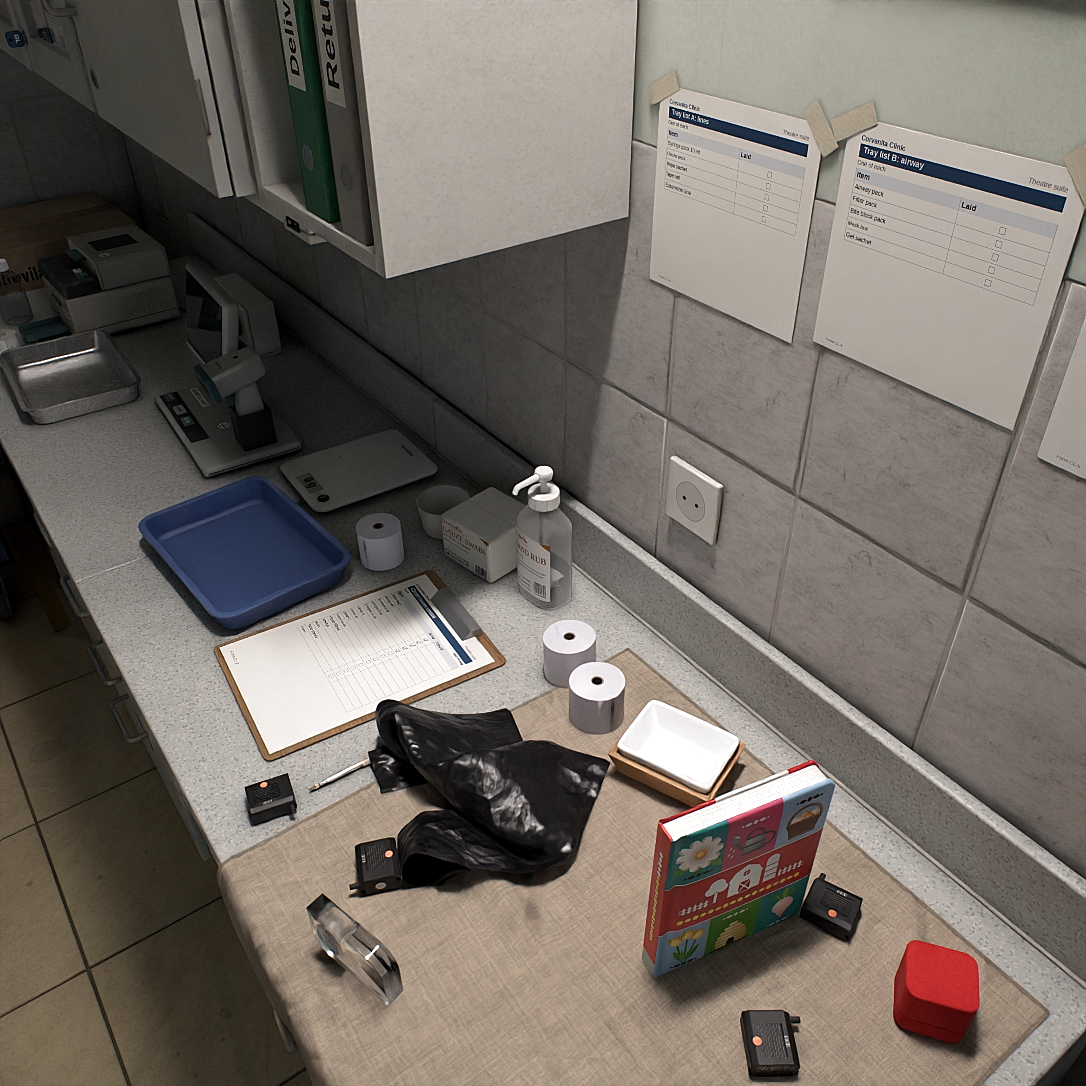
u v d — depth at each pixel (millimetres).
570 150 971
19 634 2636
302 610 1328
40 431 1729
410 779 1084
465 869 960
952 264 765
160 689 1208
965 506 839
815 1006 877
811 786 823
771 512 1049
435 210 914
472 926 943
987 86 695
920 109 743
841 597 1007
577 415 1297
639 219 1054
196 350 1719
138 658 1254
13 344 1966
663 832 785
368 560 1389
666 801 1061
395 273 921
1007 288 735
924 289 794
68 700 2435
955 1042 845
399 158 867
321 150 951
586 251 1152
